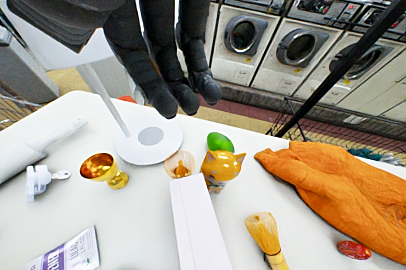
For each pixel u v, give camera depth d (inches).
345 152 13.96
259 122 71.27
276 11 50.03
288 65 63.91
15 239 8.10
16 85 50.19
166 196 10.88
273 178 13.35
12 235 8.20
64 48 4.10
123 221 9.41
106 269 7.81
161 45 2.82
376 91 64.50
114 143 13.49
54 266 7.36
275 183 13.01
